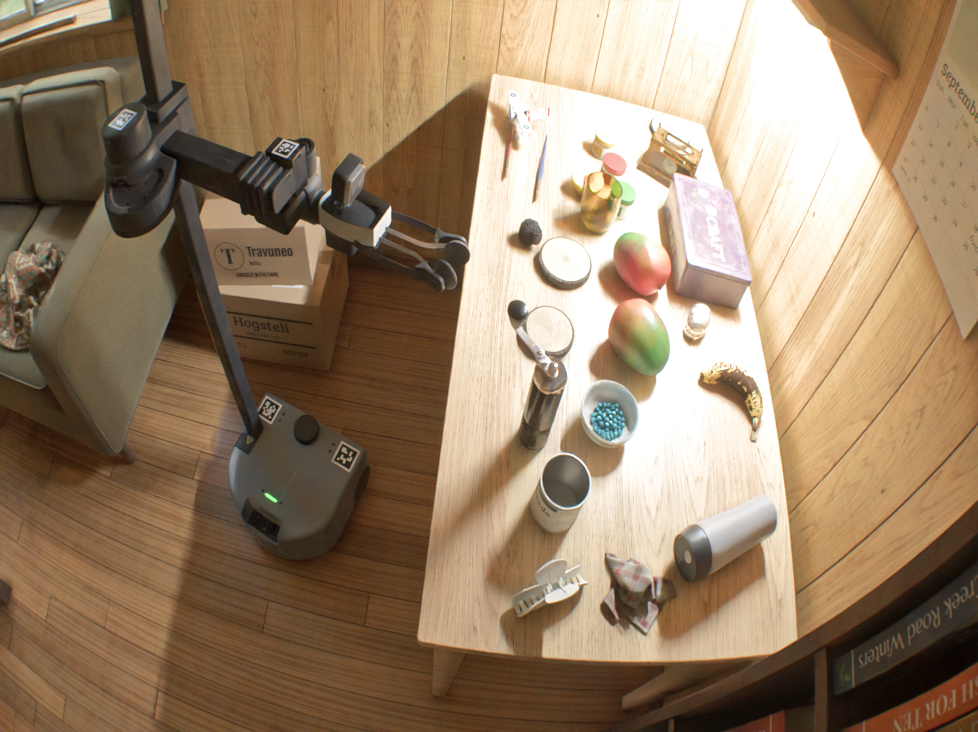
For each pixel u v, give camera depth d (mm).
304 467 1436
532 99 1388
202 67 1490
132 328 1396
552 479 842
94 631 1208
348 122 1624
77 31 1256
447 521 799
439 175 1734
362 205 838
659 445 897
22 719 960
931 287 545
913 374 577
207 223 1434
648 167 1266
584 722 1291
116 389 1325
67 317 1079
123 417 1371
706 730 619
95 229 1217
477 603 739
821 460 803
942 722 198
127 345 1373
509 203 1162
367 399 1752
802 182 944
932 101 513
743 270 1025
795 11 934
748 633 729
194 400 1672
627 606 748
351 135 1656
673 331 1028
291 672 1286
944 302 514
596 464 870
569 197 1194
